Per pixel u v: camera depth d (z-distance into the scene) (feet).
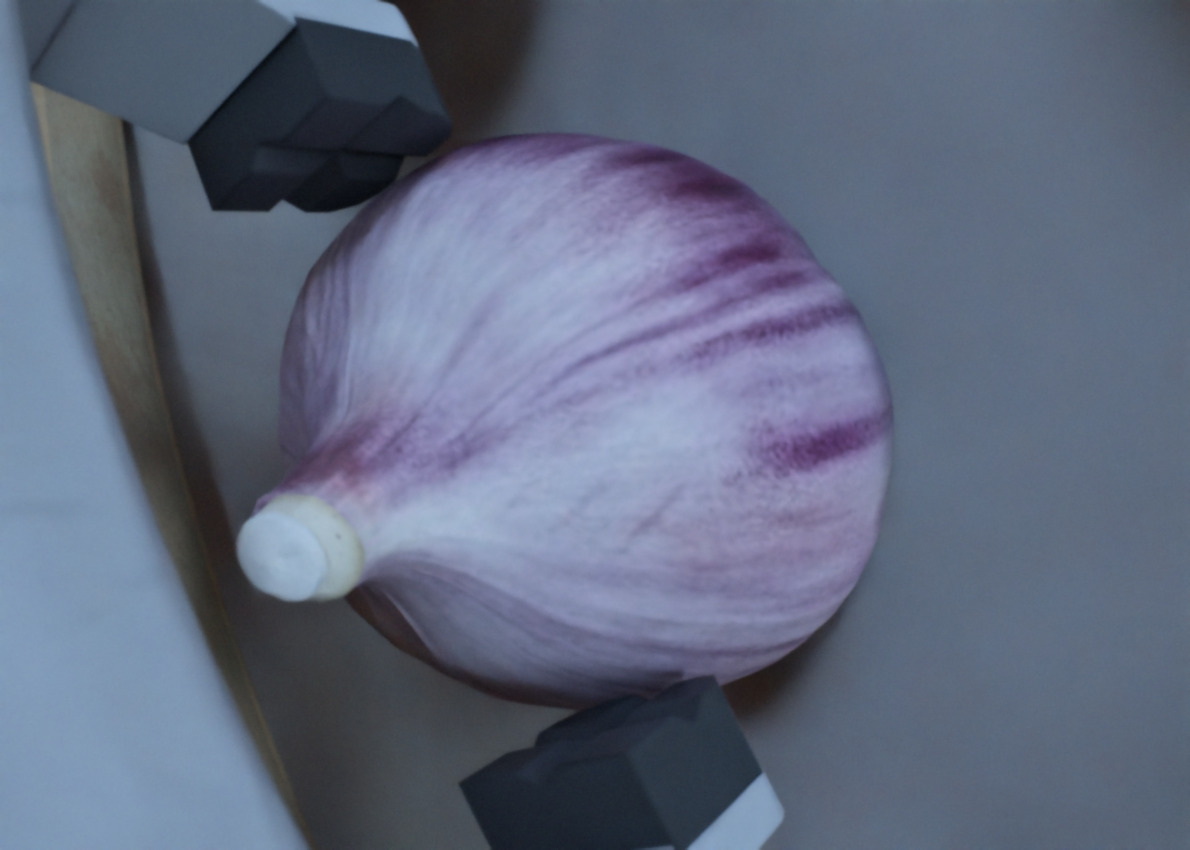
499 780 0.230
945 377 0.298
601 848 0.215
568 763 0.217
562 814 0.220
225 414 0.558
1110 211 0.253
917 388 0.305
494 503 0.230
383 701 0.522
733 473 0.233
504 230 0.243
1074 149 0.255
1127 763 0.280
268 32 0.226
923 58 0.277
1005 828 0.312
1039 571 0.291
